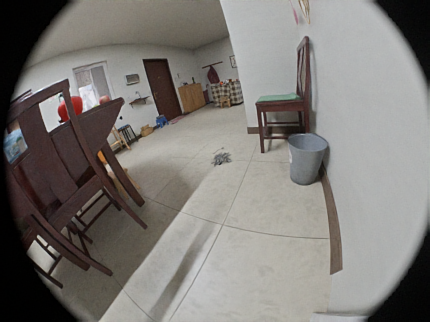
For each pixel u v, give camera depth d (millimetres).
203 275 408
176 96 4054
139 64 2591
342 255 254
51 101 883
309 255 372
